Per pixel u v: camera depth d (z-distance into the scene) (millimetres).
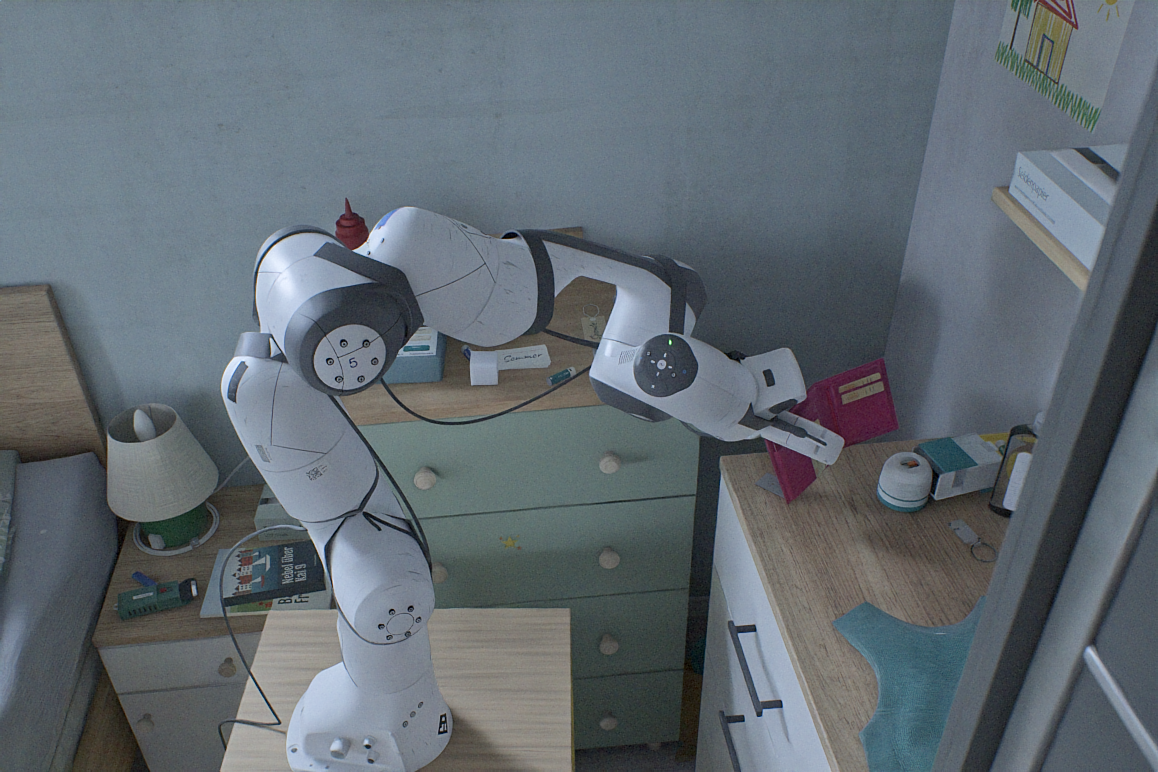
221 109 1730
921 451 1470
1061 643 346
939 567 1361
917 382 1974
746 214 1909
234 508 2148
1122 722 320
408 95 1736
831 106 1797
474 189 1843
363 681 1300
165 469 1937
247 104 1728
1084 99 1371
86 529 1961
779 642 1338
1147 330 288
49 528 1905
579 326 1757
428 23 1669
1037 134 1494
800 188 1886
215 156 1777
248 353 1030
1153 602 300
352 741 1359
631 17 1685
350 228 1711
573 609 1898
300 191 1824
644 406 1177
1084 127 1376
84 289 1912
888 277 2011
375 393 1635
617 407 1203
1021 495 344
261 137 1762
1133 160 272
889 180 1888
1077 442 311
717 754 1803
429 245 994
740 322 2049
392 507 1224
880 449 1554
